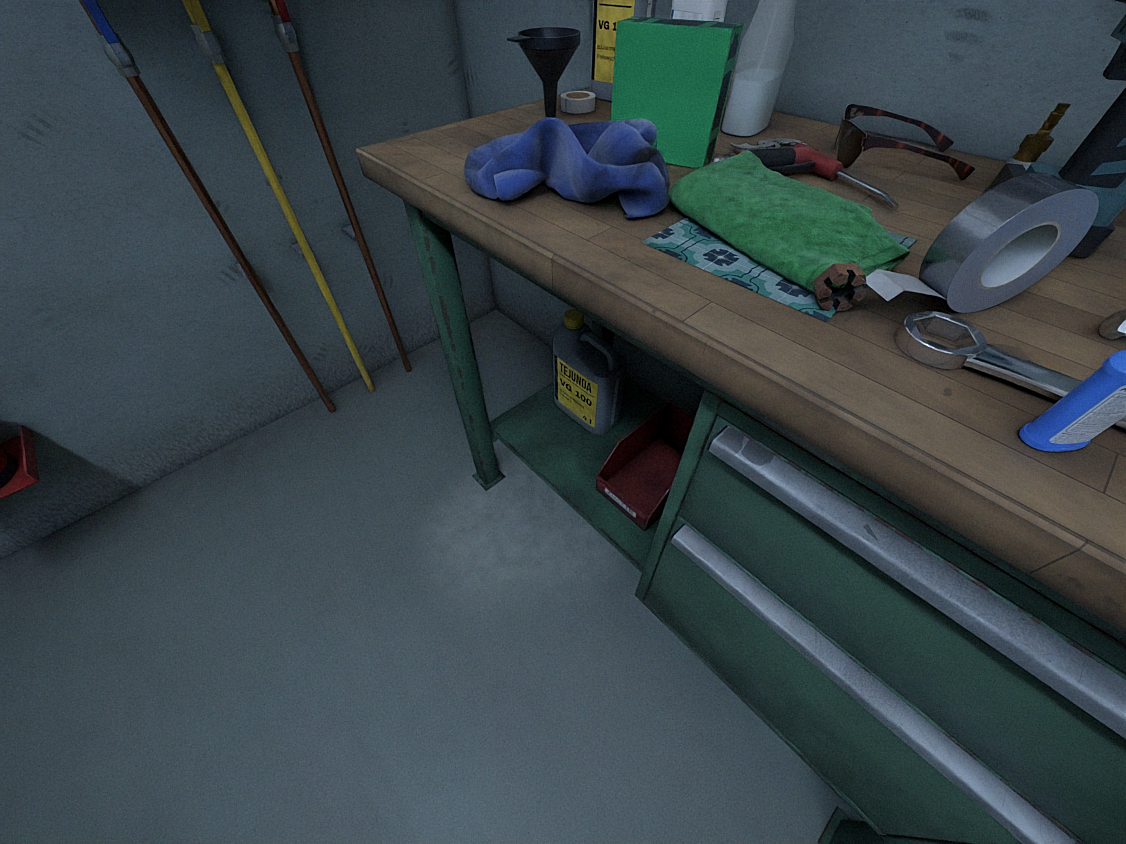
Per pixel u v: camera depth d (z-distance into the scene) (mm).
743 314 365
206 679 980
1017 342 336
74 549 1191
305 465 1363
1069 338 338
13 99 793
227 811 834
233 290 1191
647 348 466
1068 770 354
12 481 971
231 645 1026
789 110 732
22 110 806
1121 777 325
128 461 1253
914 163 574
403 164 604
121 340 1090
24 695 966
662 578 737
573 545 1174
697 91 518
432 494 1286
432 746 894
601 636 1024
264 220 1150
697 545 573
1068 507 243
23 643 1036
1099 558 227
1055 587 249
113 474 1246
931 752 429
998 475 258
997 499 249
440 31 1178
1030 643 303
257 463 1371
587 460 1078
